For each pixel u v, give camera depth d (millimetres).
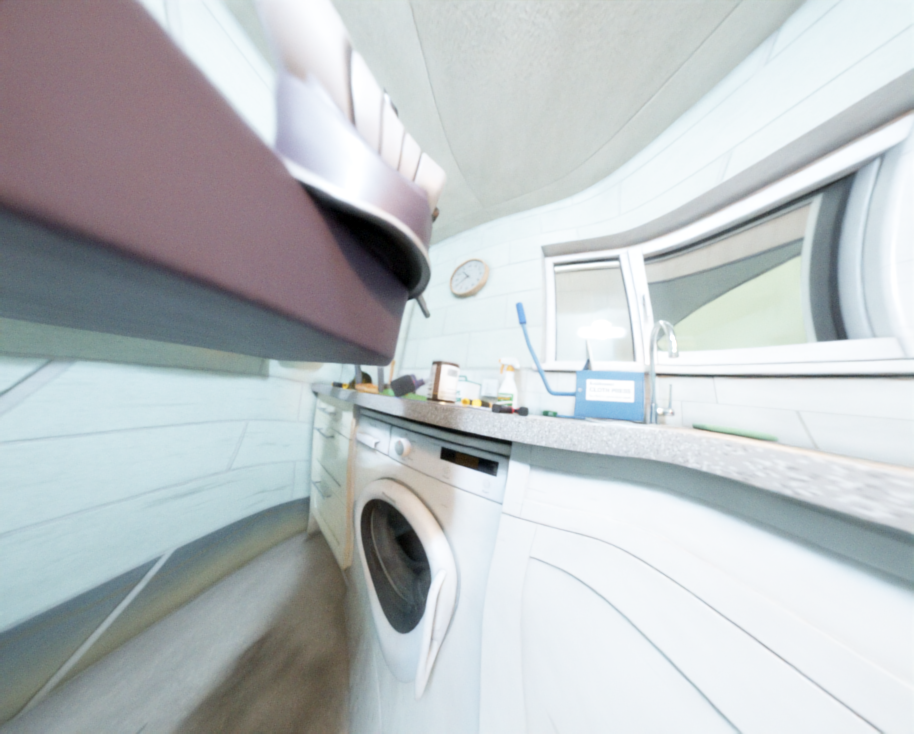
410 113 745
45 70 53
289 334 115
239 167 66
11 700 567
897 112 603
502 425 312
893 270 528
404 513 421
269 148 73
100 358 525
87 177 52
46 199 50
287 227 75
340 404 742
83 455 527
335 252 101
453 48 653
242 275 64
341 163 92
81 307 121
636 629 202
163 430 565
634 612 199
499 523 315
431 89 702
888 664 163
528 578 267
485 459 384
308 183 83
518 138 754
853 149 603
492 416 324
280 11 99
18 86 51
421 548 697
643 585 196
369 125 113
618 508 225
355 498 634
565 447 253
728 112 676
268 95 766
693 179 663
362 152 98
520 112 707
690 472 189
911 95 588
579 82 672
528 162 818
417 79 695
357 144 97
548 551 257
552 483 291
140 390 546
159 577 611
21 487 511
